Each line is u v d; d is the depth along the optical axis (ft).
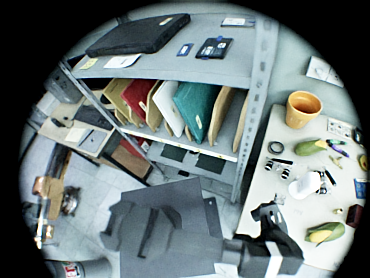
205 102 1.979
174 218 2.249
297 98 2.060
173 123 2.049
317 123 2.182
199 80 1.144
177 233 0.920
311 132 2.142
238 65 1.029
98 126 3.046
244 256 0.832
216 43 1.166
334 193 1.748
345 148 1.936
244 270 0.863
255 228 1.792
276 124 2.309
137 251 0.862
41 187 4.219
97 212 5.084
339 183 1.779
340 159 1.870
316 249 1.556
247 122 1.336
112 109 3.209
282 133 2.227
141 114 2.298
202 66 1.095
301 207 1.776
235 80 1.023
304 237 1.638
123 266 2.122
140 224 0.918
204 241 0.900
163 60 1.238
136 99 2.164
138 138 4.020
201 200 2.311
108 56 1.539
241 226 1.833
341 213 1.636
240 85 1.043
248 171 4.670
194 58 1.162
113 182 5.451
